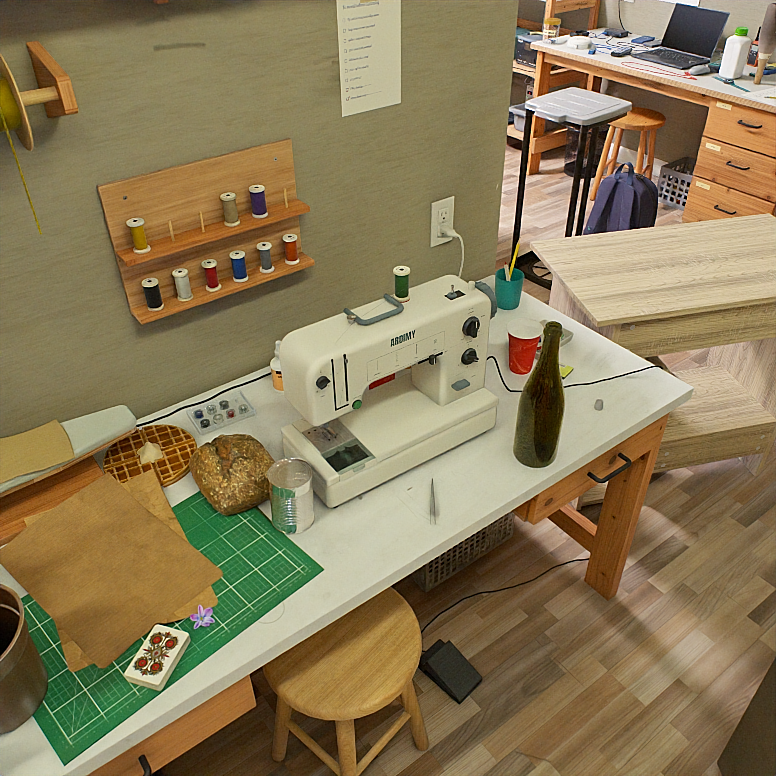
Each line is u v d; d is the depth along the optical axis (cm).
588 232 365.2
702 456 229.0
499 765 169.2
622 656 190.9
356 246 166.4
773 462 247.6
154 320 137.3
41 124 114.9
